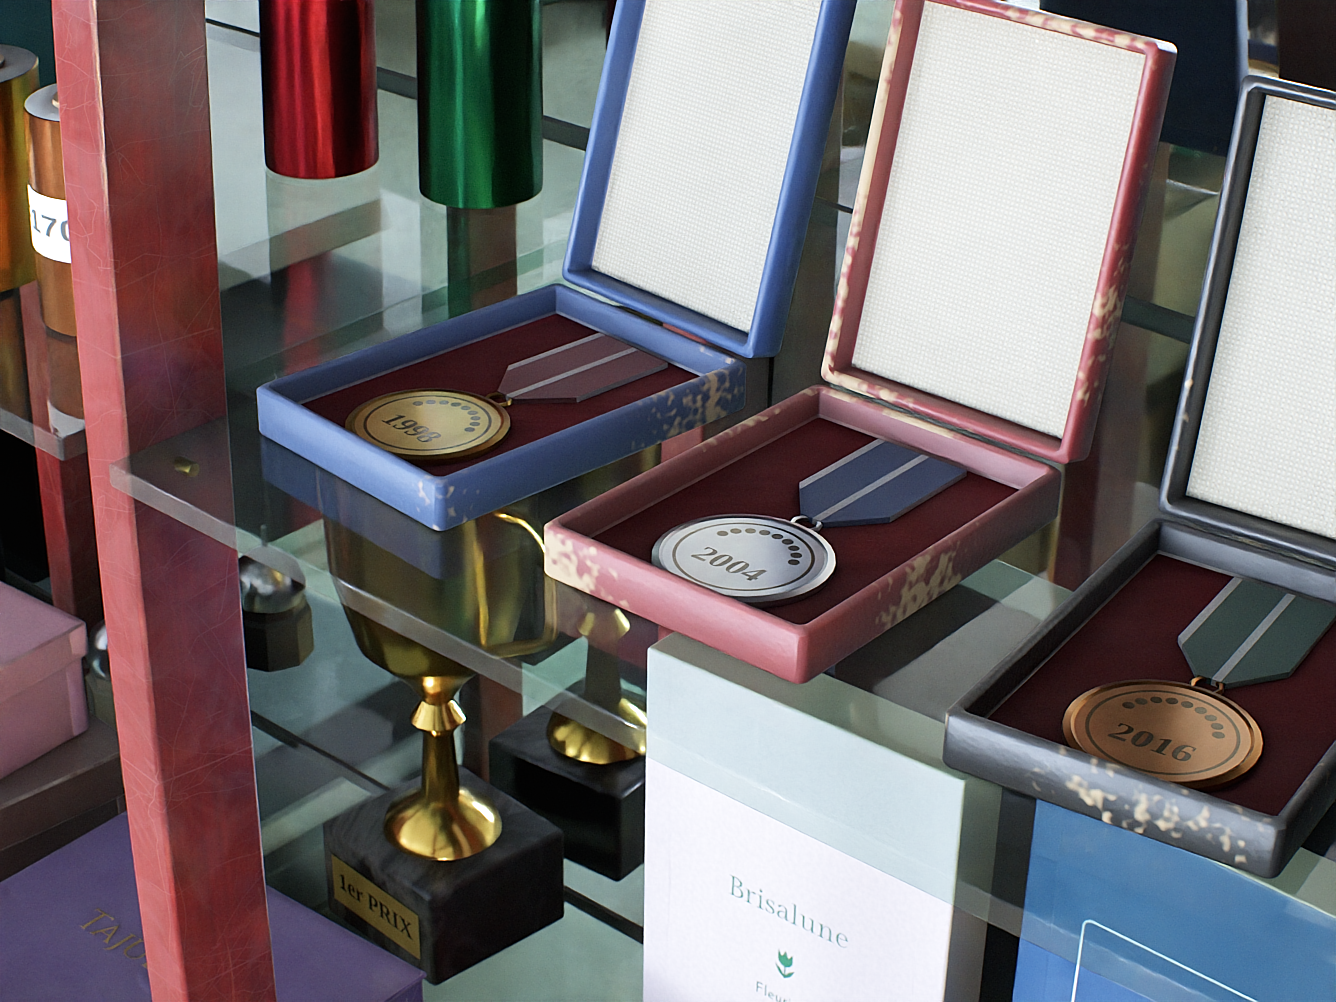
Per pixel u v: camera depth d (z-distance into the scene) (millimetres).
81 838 1104
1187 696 609
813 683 954
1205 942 863
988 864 933
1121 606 654
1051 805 895
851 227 744
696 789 987
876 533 689
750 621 631
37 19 949
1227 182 657
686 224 797
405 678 1084
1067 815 891
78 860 1089
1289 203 658
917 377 746
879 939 950
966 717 587
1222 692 613
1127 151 683
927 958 937
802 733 937
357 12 931
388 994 1011
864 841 936
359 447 714
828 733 929
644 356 790
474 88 903
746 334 782
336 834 1145
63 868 1083
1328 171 651
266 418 748
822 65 745
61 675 1141
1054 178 710
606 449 735
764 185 772
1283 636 637
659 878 1021
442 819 1131
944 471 720
